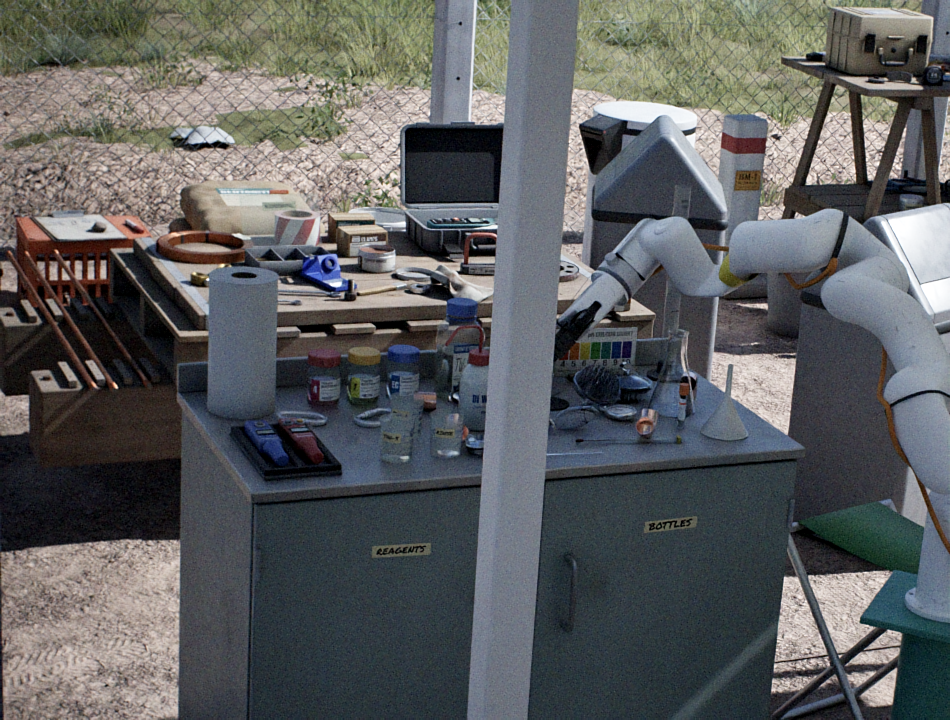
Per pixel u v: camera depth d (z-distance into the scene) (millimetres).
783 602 4856
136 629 4419
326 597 3229
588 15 12976
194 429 3453
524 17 1206
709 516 3492
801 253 3243
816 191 7759
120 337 5245
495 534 1305
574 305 3382
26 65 10196
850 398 5074
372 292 5024
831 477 5160
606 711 3532
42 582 4604
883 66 7438
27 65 10179
